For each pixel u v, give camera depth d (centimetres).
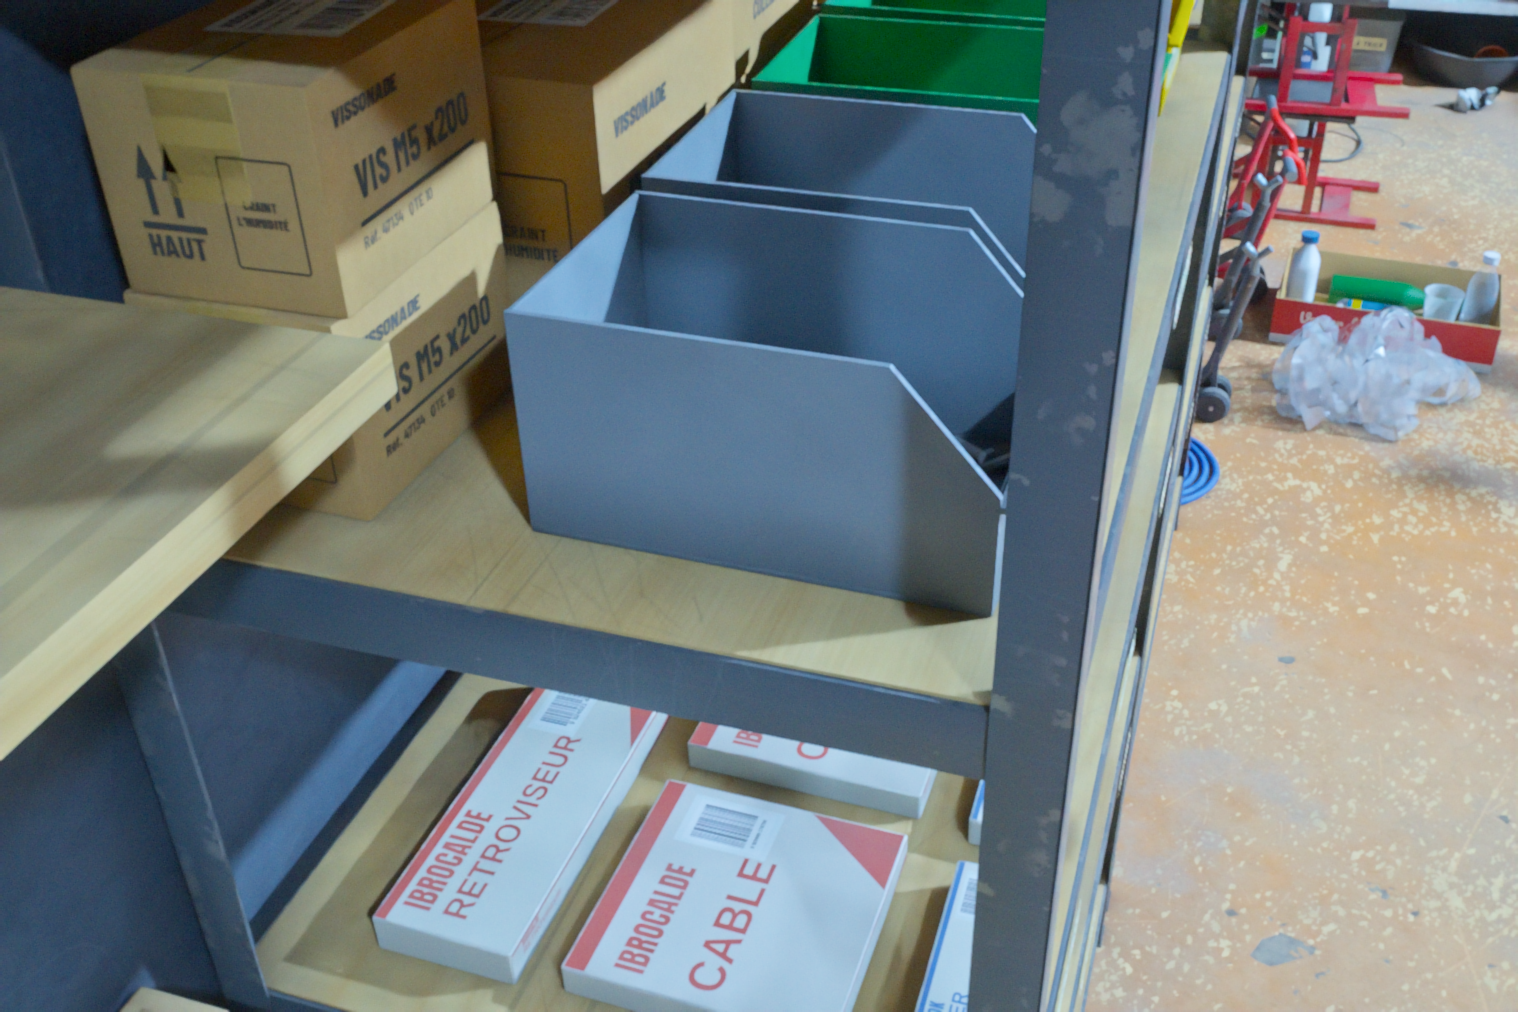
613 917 94.8
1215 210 192.6
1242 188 388.4
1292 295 342.8
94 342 57.2
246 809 97.5
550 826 100.7
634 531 72.2
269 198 67.1
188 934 93.6
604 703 111.0
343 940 96.6
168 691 79.6
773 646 66.5
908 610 68.5
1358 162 437.0
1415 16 520.7
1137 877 212.4
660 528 71.5
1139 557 129.6
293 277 69.1
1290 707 241.5
